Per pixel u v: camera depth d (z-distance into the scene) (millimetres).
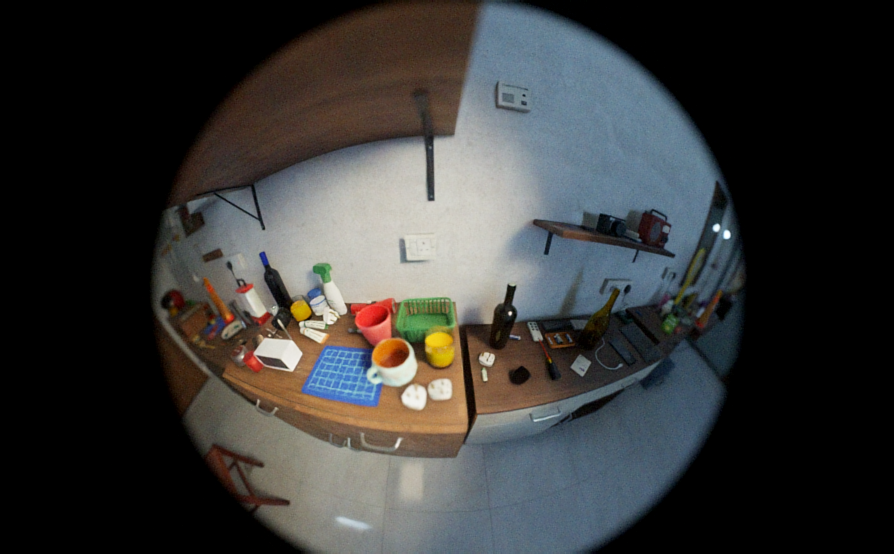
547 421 616
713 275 737
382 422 303
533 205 485
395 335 530
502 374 529
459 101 192
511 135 367
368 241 539
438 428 300
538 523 381
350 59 70
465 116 340
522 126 348
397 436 329
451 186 456
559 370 517
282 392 309
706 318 445
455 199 478
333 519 359
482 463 747
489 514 477
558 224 441
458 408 338
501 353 605
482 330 711
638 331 603
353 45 52
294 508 323
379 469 689
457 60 94
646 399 816
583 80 220
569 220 507
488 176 440
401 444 412
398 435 320
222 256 485
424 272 614
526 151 391
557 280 647
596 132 320
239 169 197
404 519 450
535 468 672
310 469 577
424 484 640
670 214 430
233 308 498
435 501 555
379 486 599
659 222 359
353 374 396
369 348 479
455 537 373
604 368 487
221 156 108
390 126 280
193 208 243
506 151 395
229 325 550
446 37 60
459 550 306
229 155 123
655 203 419
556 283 655
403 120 258
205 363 394
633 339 567
